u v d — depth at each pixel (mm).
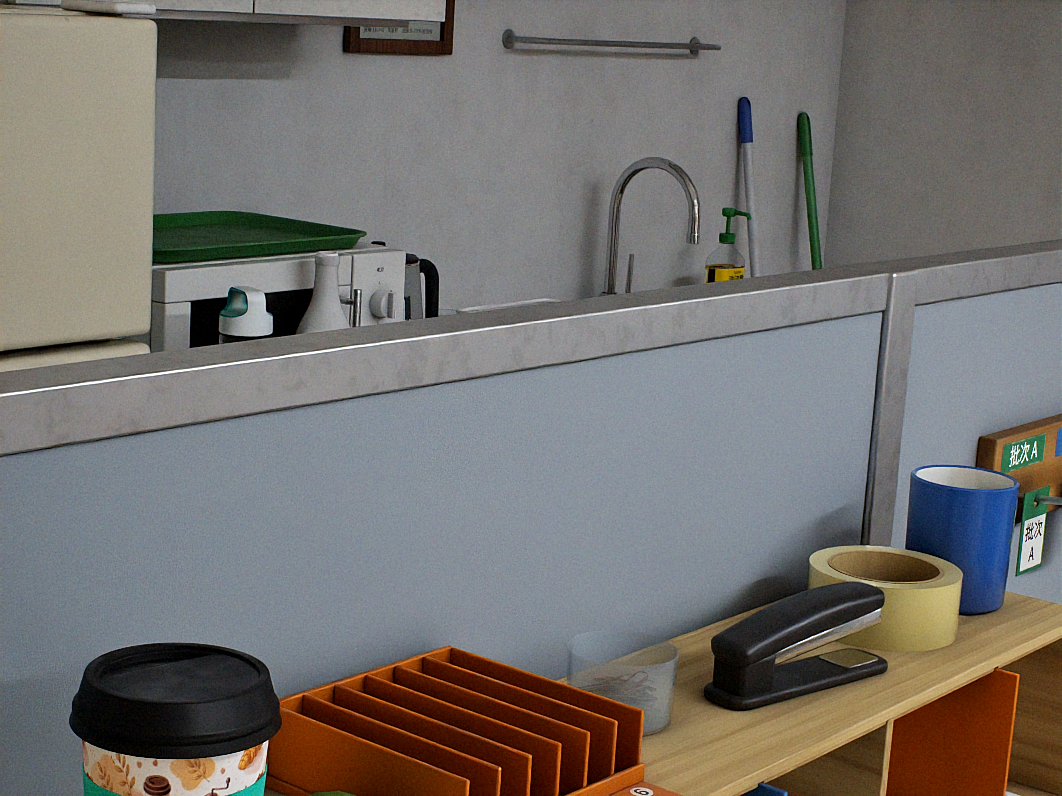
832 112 4551
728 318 1344
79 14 2191
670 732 1169
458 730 1022
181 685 822
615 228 3844
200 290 2599
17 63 2063
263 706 822
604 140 3901
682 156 4117
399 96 3427
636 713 1067
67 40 2107
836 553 1416
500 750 1004
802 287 1412
